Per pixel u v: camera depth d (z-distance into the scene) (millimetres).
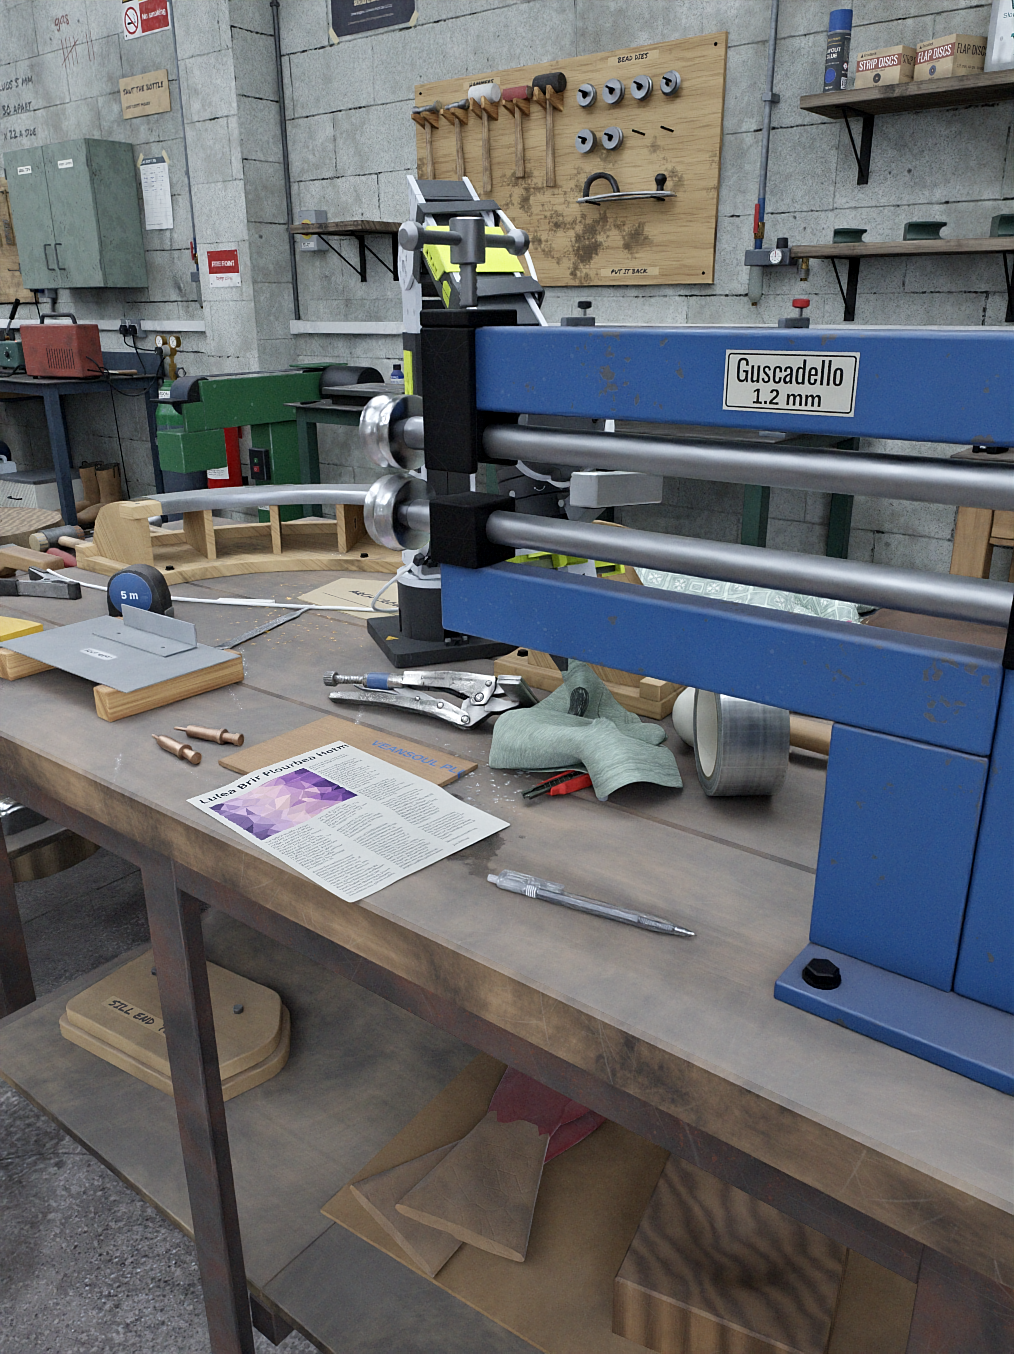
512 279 879
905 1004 550
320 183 4126
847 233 2796
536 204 3523
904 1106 497
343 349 4297
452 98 3614
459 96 3594
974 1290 492
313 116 4054
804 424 521
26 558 1699
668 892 679
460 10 3525
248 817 780
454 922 648
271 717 971
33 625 1208
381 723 955
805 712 565
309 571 1496
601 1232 1159
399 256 1020
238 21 3930
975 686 504
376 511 709
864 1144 479
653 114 3185
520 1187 1177
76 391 4765
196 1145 981
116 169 4729
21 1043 1472
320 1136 1303
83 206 4724
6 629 1194
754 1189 562
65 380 4735
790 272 3081
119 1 4559
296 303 4364
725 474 560
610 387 584
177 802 807
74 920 2194
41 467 6057
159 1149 1285
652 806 794
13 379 4830
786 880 691
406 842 741
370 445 700
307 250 4174
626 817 777
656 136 3198
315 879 697
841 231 2786
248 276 4218
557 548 643
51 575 1404
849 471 517
